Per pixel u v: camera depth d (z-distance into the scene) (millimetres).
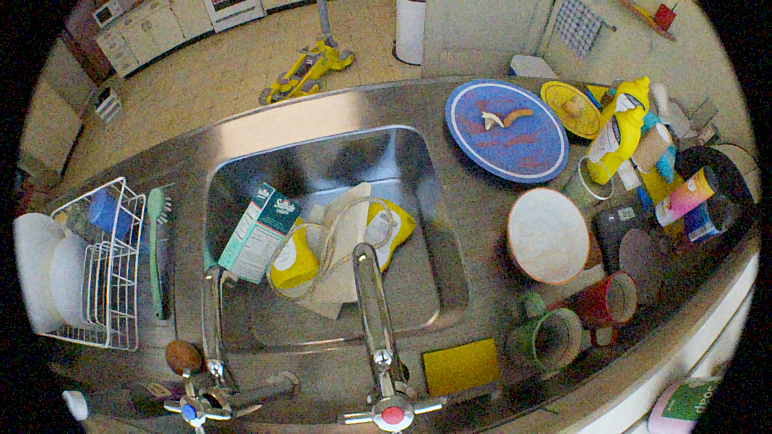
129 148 1727
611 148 398
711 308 138
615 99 469
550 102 552
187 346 320
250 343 469
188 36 2234
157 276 382
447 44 1609
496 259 417
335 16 2326
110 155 1720
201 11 2028
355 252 244
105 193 353
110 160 1692
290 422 312
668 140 405
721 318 127
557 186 470
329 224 580
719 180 363
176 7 1822
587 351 339
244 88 1888
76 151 1829
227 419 135
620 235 407
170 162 507
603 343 338
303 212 634
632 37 790
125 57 1981
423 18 1545
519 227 426
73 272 265
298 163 558
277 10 2458
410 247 600
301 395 333
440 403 146
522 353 300
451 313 460
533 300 312
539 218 430
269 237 500
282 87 1647
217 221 494
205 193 470
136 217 412
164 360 337
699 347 121
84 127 2013
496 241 429
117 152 1724
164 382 269
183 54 2311
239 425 297
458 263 435
